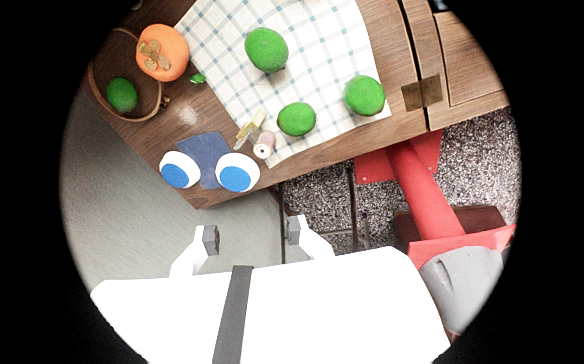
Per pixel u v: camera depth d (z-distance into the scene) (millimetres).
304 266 118
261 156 337
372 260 123
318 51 268
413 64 260
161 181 734
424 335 86
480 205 1346
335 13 235
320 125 338
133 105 321
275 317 95
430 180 804
